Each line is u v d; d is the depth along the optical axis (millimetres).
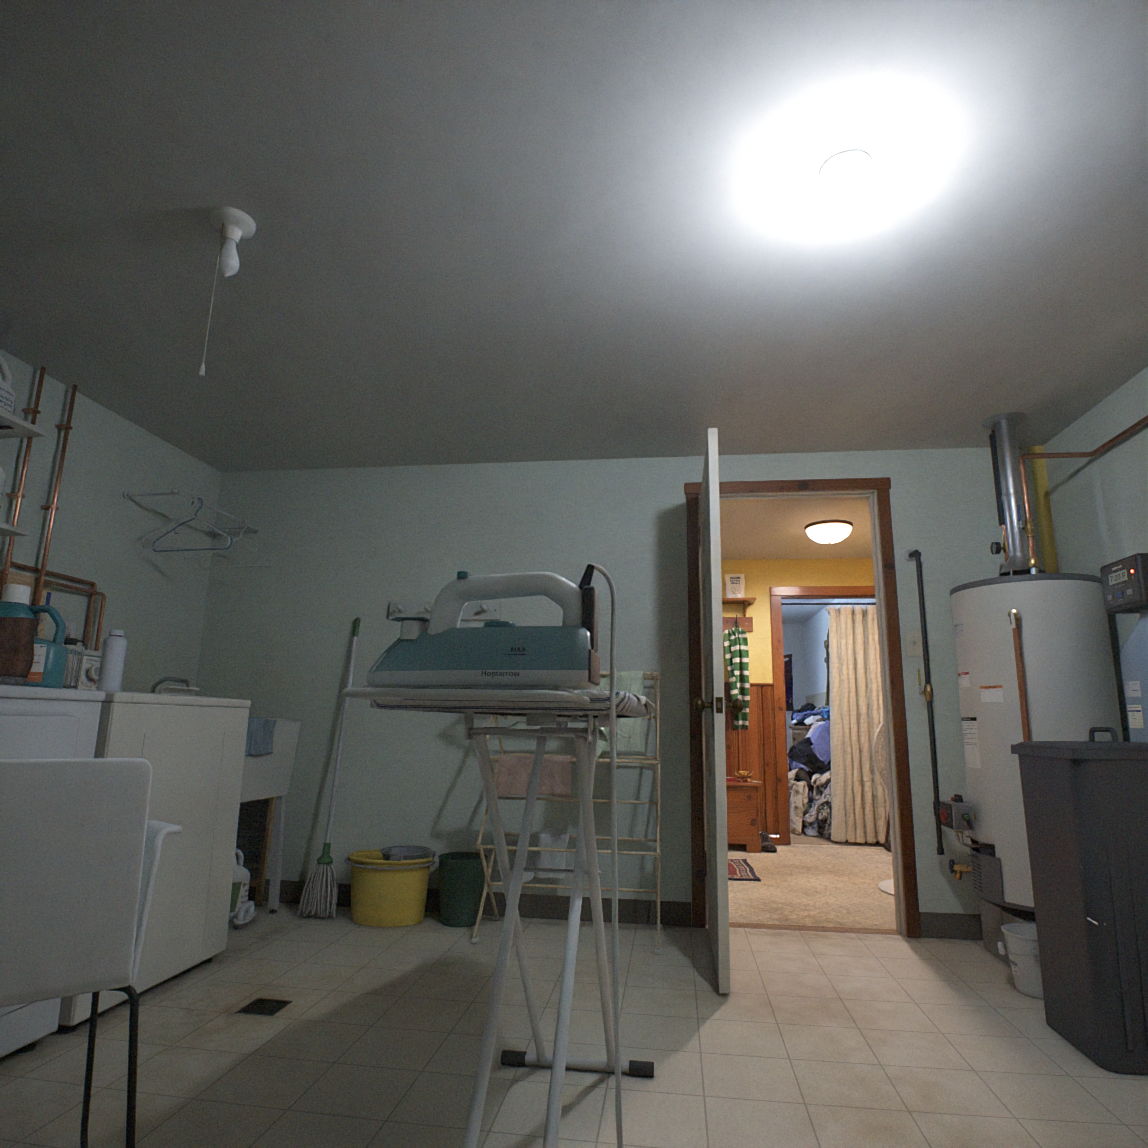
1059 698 2504
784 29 1315
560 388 2782
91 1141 1401
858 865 4425
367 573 3574
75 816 1083
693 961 2591
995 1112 1573
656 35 1333
